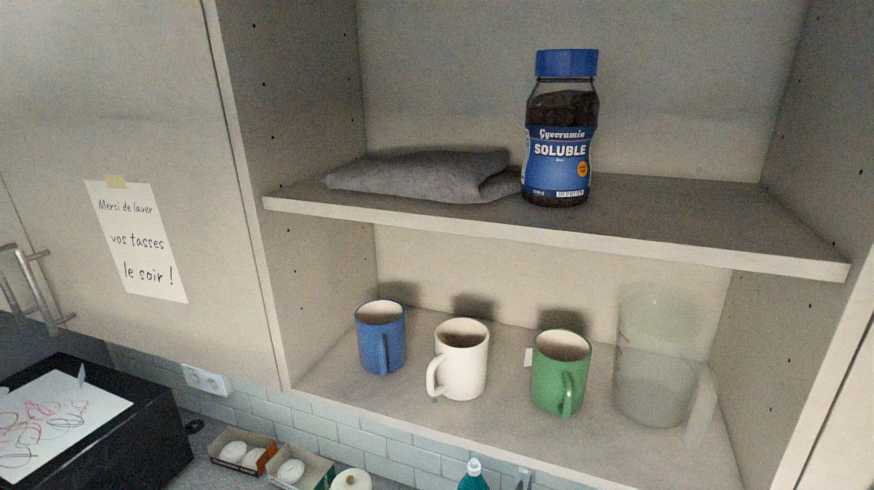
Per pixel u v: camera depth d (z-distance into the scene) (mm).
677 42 546
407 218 472
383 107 721
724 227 420
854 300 341
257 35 499
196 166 539
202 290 629
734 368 567
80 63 542
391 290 865
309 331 669
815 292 393
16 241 764
